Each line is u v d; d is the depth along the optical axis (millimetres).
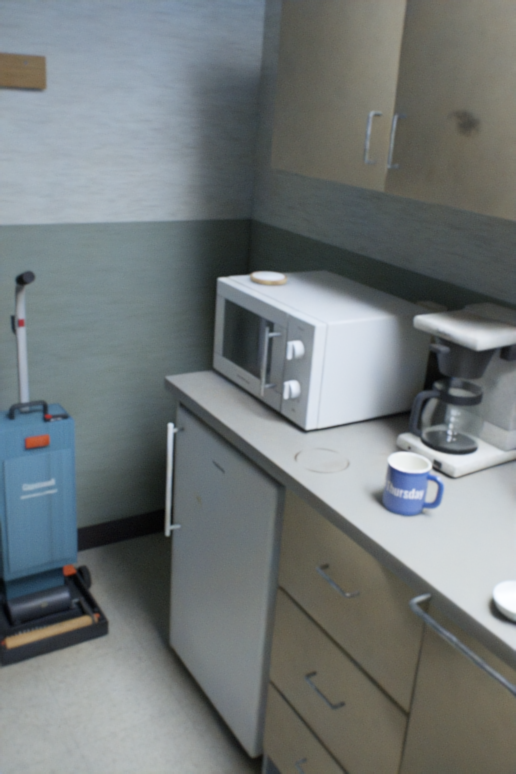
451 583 1276
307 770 1747
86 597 2581
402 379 1894
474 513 1502
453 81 1470
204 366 2901
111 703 2191
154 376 2803
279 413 1907
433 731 1349
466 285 1949
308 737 1724
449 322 1613
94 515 2869
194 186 2633
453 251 1972
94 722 2121
